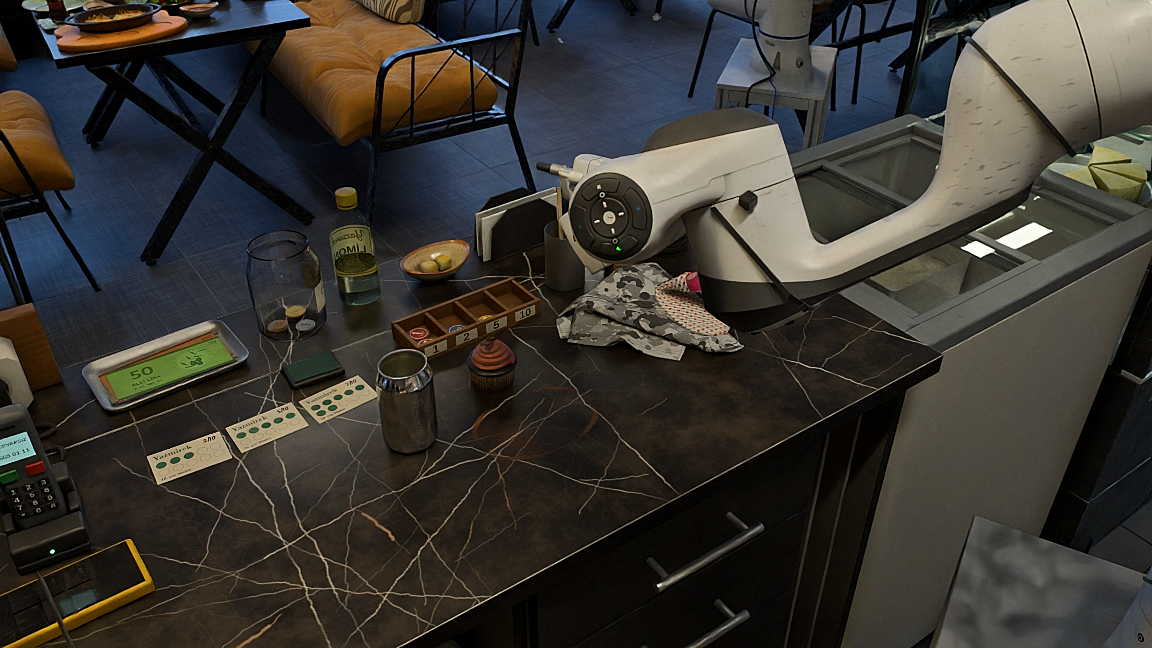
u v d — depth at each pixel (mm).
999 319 1461
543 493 1099
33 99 3227
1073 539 2094
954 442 1584
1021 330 1528
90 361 1301
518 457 1147
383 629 947
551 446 1164
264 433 1181
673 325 1339
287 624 951
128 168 3867
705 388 1255
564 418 1206
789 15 3002
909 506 1602
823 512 1528
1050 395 1737
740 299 764
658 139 776
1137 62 632
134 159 3935
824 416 1210
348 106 3206
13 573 1003
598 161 964
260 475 1122
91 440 1171
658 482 1114
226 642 934
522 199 1518
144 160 3927
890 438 1437
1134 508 2271
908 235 727
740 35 5204
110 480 1115
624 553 1122
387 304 1415
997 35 672
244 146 4039
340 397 1238
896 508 1574
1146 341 1808
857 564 1591
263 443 1166
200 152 3179
